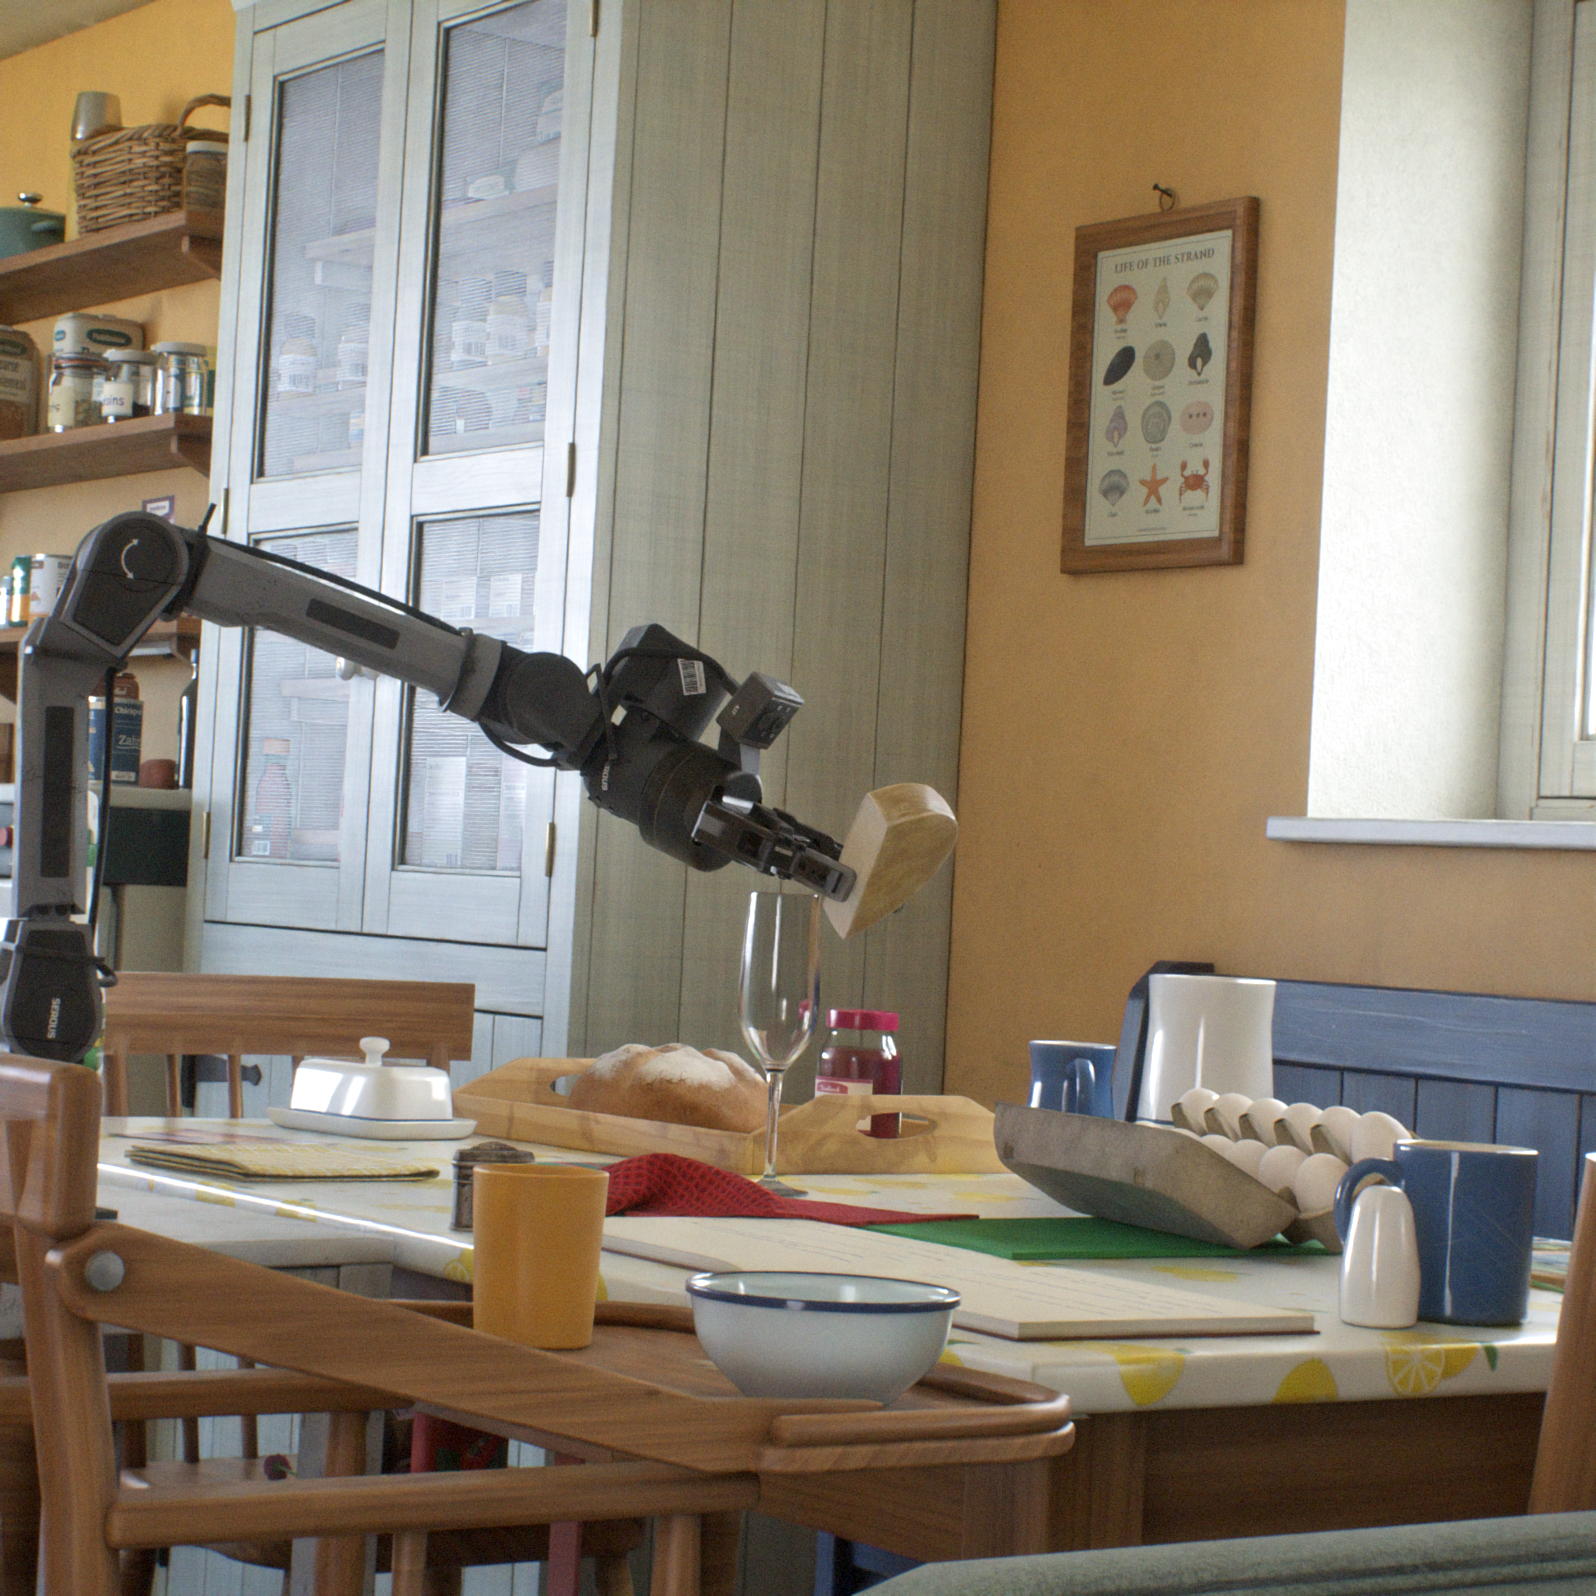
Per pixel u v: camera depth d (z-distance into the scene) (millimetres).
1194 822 3724
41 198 5919
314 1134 3068
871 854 2300
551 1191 1831
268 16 4457
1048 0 3996
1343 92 3608
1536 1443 2117
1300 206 3647
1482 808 3723
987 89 4058
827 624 3942
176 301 5752
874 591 3977
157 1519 1425
